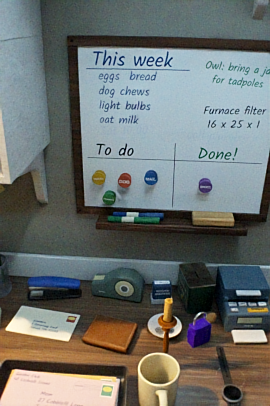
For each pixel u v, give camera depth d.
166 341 0.798
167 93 0.866
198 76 0.845
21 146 0.750
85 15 0.813
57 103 0.904
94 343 0.881
